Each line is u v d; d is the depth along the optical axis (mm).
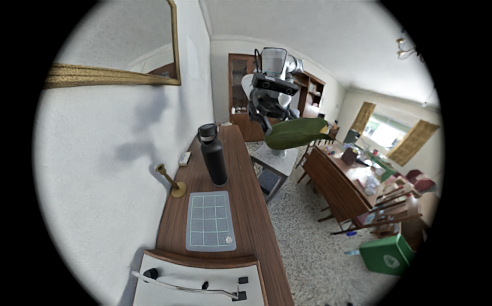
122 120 103
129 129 132
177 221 210
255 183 373
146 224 128
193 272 65
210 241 175
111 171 73
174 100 381
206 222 228
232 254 146
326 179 618
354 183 321
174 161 411
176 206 258
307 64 1210
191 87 593
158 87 224
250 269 82
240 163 476
